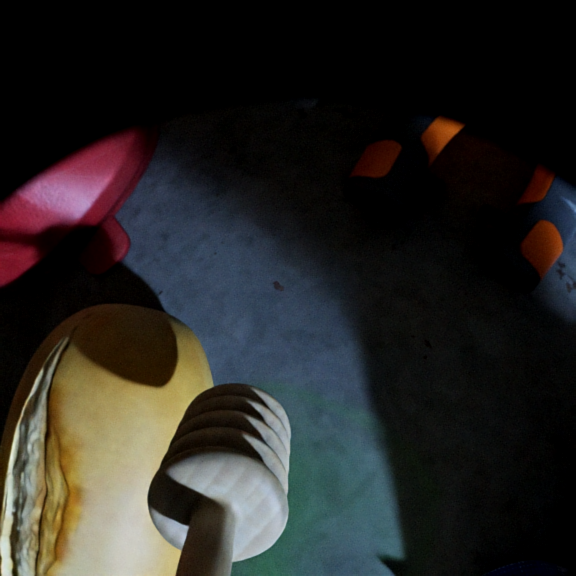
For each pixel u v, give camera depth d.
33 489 0.093
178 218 0.110
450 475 0.129
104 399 0.087
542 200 0.068
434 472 0.130
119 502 0.097
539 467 0.121
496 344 0.110
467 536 0.135
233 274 0.117
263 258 0.113
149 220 0.111
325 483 0.139
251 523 0.060
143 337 0.089
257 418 0.063
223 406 0.066
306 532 0.146
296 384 0.128
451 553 0.139
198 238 0.113
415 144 0.069
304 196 0.101
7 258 0.101
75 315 0.090
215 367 0.131
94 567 0.103
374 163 0.075
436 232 0.098
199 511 0.057
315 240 0.108
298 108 0.081
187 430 0.063
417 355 0.117
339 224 0.104
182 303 0.123
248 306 0.121
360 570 0.148
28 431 0.089
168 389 0.094
